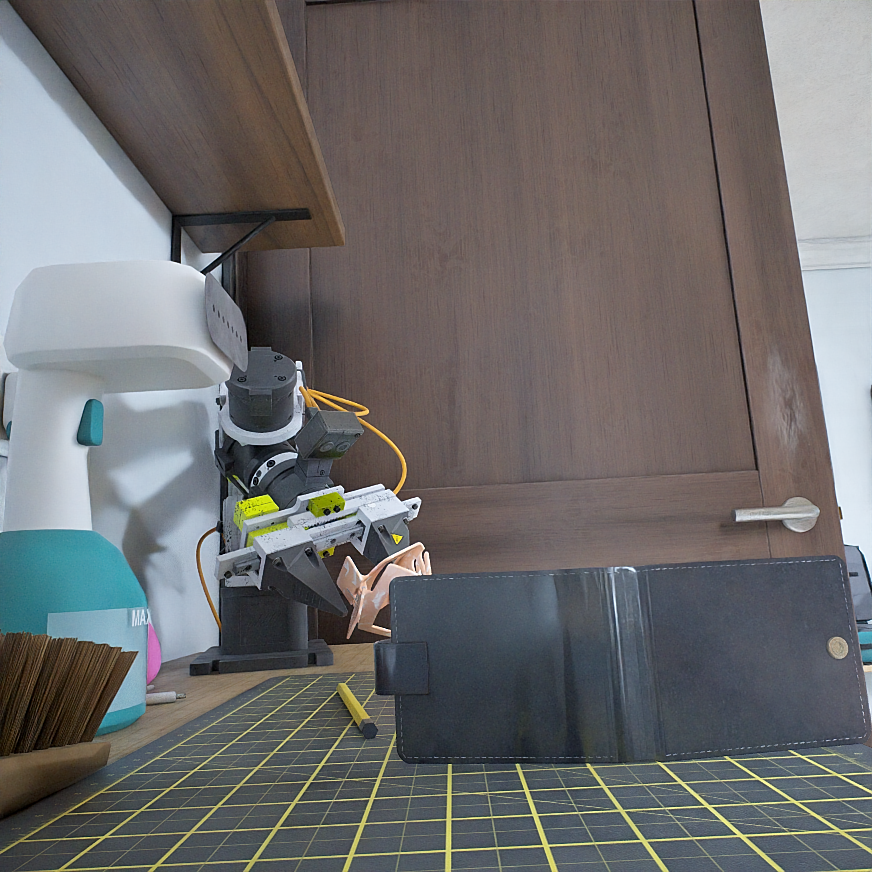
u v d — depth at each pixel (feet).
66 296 1.369
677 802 0.724
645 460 3.699
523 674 0.919
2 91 1.845
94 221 2.307
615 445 3.719
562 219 3.963
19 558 1.294
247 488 2.233
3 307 1.800
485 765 0.906
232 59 2.129
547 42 4.173
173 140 2.495
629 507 3.621
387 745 1.046
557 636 0.918
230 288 3.610
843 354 12.761
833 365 12.726
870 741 3.381
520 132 4.070
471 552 3.605
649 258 3.904
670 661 0.903
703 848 0.603
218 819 0.747
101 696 1.016
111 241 2.421
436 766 0.914
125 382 1.536
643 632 0.906
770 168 3.941
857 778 0.772
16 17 1.926
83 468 1.461
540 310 3.869
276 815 0.750
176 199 2.870
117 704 1.314
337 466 3.745
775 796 0.727
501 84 4.131
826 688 0.923
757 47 4.082
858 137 9.768
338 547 3.631
